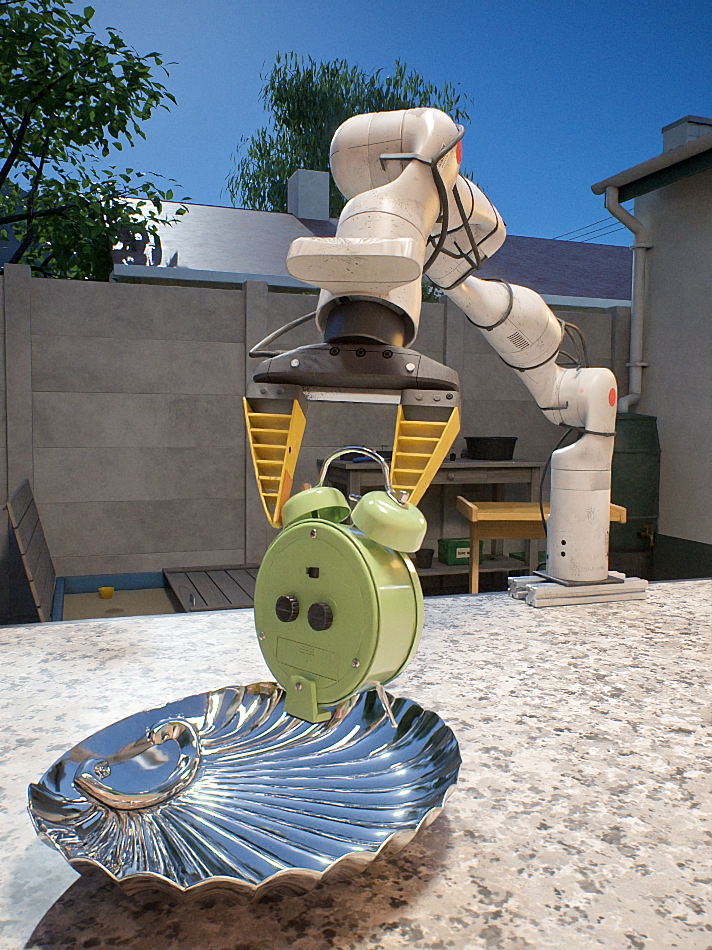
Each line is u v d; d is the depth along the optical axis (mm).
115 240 8981
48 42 8149
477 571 3170
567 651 978
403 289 556
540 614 1162
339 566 457
